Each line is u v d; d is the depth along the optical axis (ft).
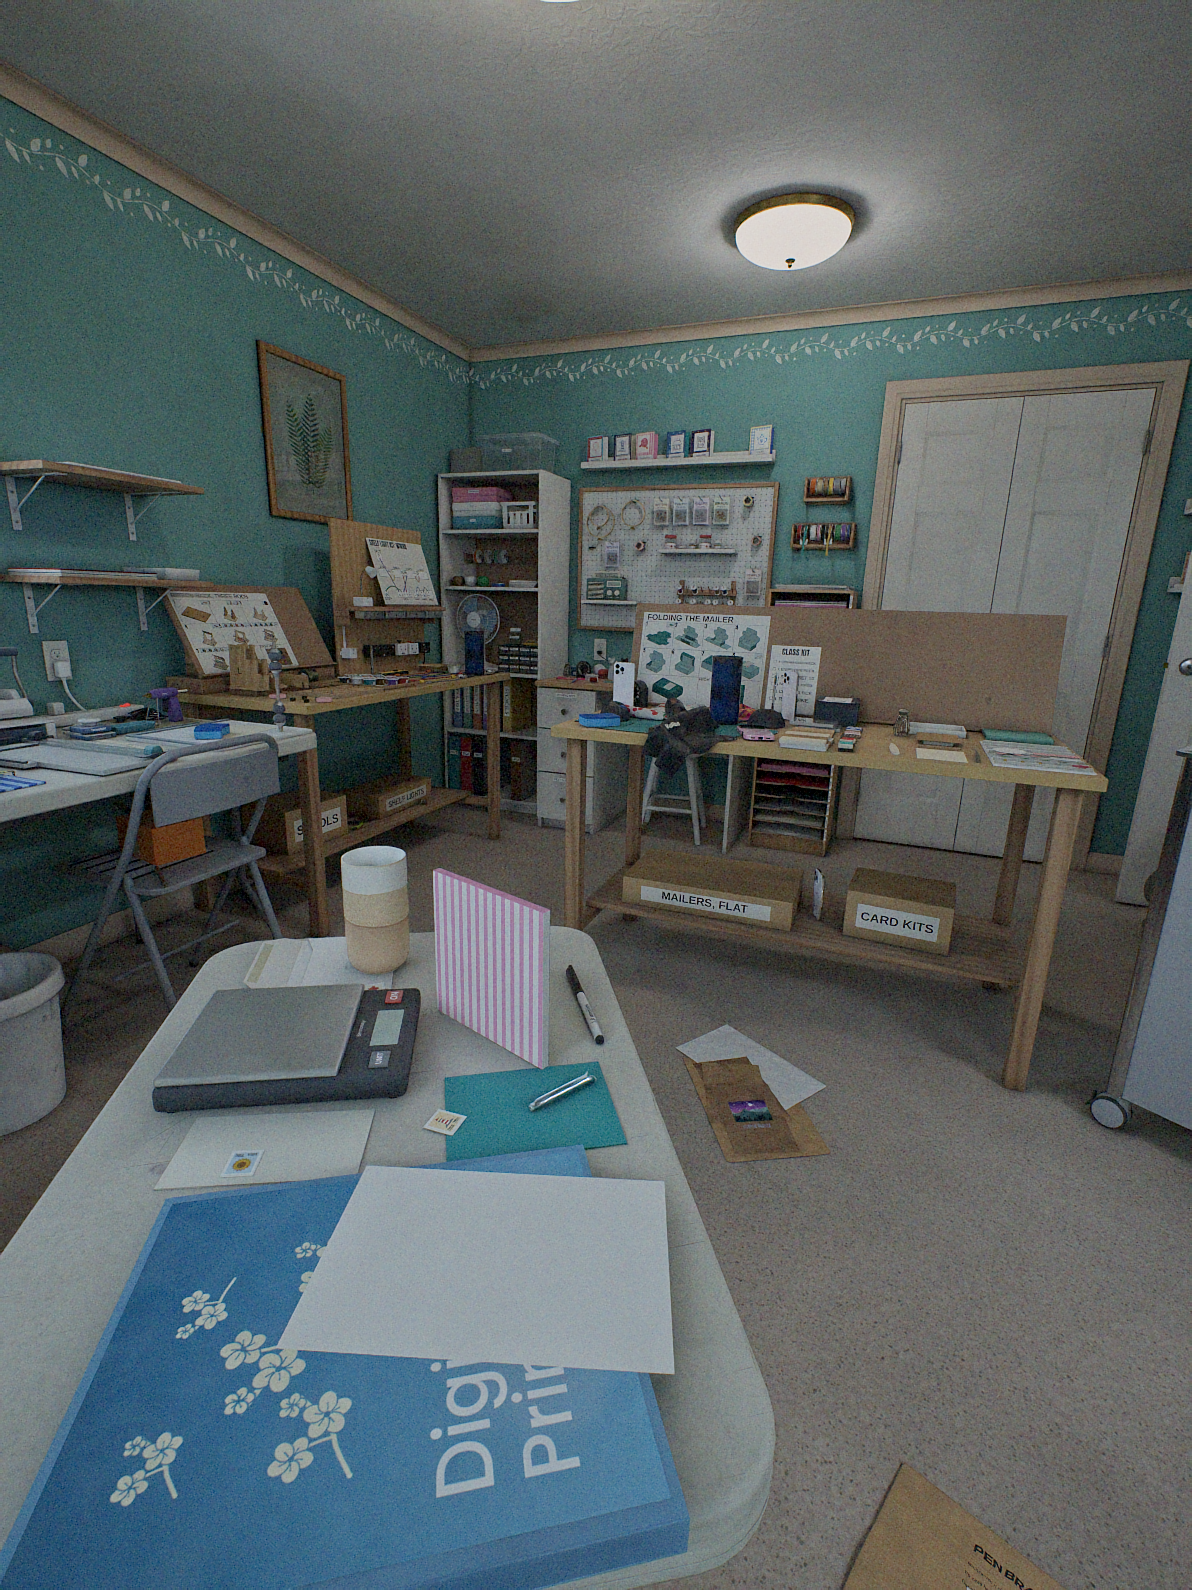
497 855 11.036
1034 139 6.678
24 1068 5.139
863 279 9.616
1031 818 11.235
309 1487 1.104
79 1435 1.167
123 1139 1.878
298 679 8.448
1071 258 8.889
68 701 7.306
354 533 9.857
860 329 10.632
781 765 11.372
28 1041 5.129
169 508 8.052
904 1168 5.081
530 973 2.157
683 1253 1.595
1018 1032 5.829
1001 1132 5.460
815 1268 4.293
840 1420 3.493
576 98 6.307
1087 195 7.545
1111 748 10.643
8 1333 1.384
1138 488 9.862
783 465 11.413
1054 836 5.422
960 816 11.602
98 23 5.620
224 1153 1.836
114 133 6.932
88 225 6.958
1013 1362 3.787
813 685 7.503
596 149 7.011
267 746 6.478
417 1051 2.276
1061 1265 4.359
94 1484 1.102
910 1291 4.165
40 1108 5.299
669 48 5.708
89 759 5.480
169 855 6.194
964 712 7.016
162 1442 1.160
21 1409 1.257
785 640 7.597
